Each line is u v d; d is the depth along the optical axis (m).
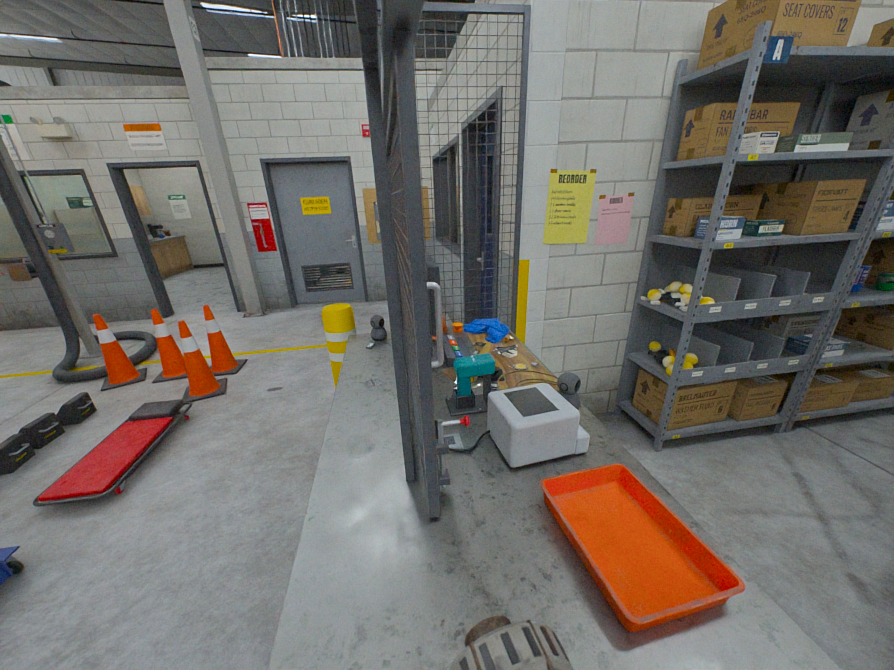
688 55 1.828
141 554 1.743
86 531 1.882
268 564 1.667
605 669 0.507
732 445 2.294
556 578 0.628
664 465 2.154
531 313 2.257
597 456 0.911
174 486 2.159
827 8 1.463
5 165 3.384
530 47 1.706
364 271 5.689
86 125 4.465
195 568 1.664
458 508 0.778
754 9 1.508
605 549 0.672
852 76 1.825
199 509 1.987
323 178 5.248
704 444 2.313
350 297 5.993
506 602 0.595
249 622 1.439
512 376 1.321
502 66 2.050
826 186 1.785
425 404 0.635
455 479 0.858
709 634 0.541
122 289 5.251
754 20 1.513
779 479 2.016
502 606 0.590
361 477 0.877
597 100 1.843
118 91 4.387
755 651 0.519
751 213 2.009
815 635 1.319
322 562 0.674
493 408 0.928
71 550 1.780
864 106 1.932
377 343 1.685
